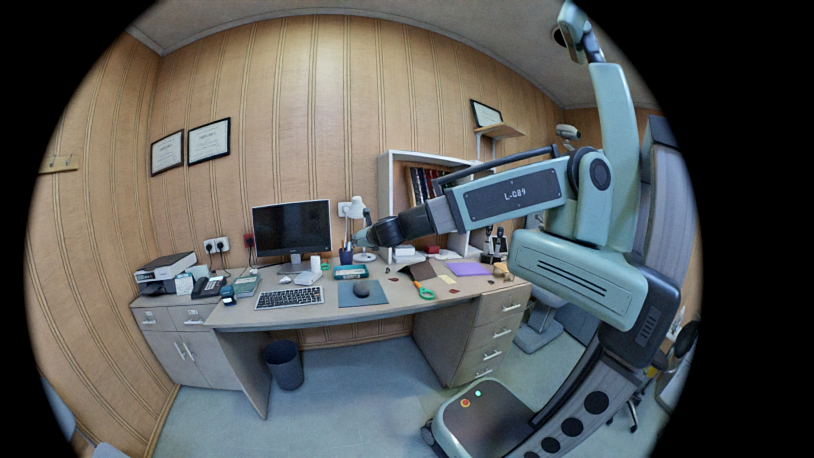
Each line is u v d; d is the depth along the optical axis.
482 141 1.158
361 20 0.645
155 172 0.754
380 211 1.173
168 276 0.758
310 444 0.795
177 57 0.420
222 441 0.691
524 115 1.096
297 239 1.050
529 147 1.234
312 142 0.994
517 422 0.579
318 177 1.083
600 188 0.148
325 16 0.590
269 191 1.051
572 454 0.379
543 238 0.246
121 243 0.593
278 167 1.009
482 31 0.578
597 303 0.156
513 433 0.536
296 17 0.553
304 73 0.793
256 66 0.691
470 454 0.514
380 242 0.441
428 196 1.145
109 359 0.396
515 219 1.481
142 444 0.365
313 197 1.125
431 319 1.282
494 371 1.172
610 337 0.152
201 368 0.886
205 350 0.847
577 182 0.184
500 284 0.856
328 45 0.722
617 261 0.136
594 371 0.180
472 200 0.307
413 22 0.668
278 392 1.107
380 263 1.154
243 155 0.927
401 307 0.727
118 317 0.537
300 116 0.913
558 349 1.181
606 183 0.137
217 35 0.455
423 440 0.805
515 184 0.260
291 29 0.603
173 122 0.675
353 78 0.864
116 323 0.512
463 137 1.131
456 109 1.036
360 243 0.553
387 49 0.789
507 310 0.812
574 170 0.180
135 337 0.648
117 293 0.551
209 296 0.783
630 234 0.162
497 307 0.836
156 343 0.759
